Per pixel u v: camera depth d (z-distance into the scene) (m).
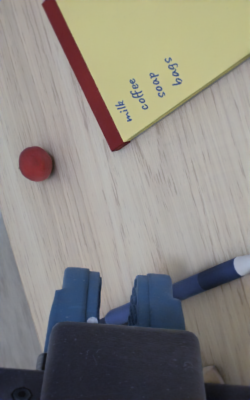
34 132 0.493
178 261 0.435
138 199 0.446
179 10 0.394
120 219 0.459
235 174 0.399
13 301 0.583
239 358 0.420
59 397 0.134
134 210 0.450
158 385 0.139
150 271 0.451
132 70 0.422
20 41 0.486
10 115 0.506
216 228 0.414
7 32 0.492
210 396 0.168
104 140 0.455
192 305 0.435
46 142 0.488
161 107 0.414
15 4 0.482
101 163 0.460
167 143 0.424
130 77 0.424
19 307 0.586
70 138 0.473
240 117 0.390
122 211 0.456
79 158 0.471
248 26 0.370
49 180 0.493
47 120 0.483
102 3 0.427
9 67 0.497
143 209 0.445
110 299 0.477
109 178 0.458
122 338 0.150
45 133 0.487
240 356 0.419
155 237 0.443
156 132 0.428
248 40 0.371
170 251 0.438
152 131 0.430
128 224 0.455
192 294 0.422
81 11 0.438
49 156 0.476
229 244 0.410
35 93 0.486
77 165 0.474
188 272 0.432
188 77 0.398
